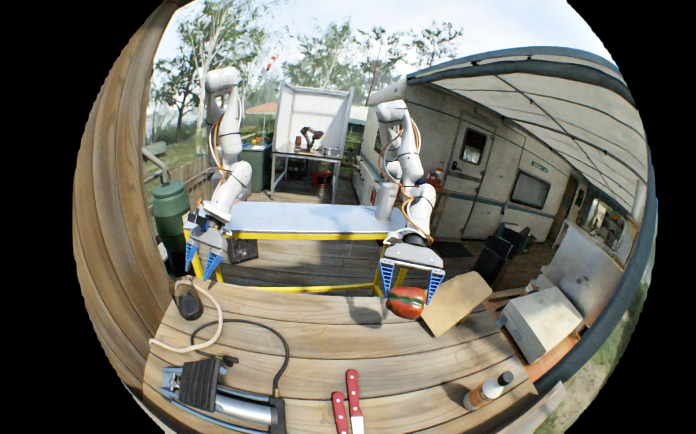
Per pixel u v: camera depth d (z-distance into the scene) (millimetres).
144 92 232
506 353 467
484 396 280
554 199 3265
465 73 1038
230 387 281
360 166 3943
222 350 356
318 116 3700
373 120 3568
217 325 413
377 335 522
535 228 3491
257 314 494
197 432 117
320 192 3861
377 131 3203
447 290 581
